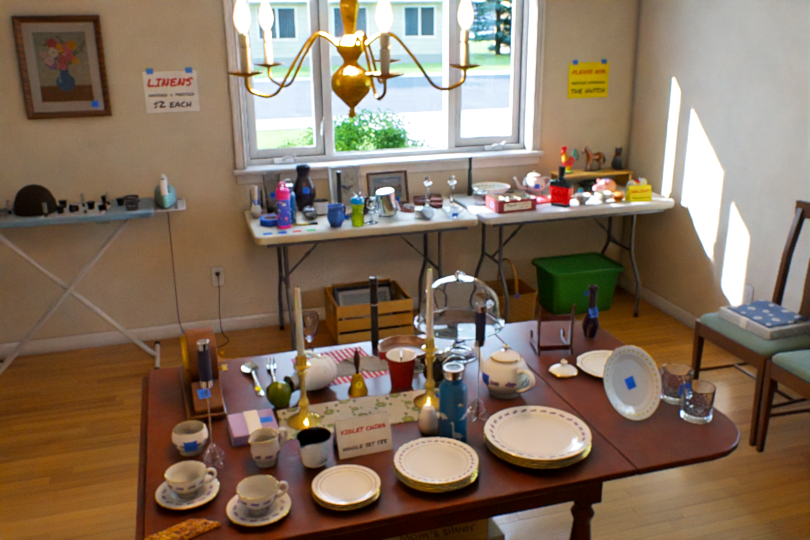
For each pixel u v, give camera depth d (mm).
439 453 1905
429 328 2132
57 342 4406
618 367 2106
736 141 4141
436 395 2202
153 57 4123
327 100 4542
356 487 1785
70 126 4105
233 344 4496
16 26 3872
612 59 4901
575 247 5231
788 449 3363
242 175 4430
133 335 4233
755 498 3029
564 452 1889
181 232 4438
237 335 4622
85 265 4076
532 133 4880
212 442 1882
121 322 4490
